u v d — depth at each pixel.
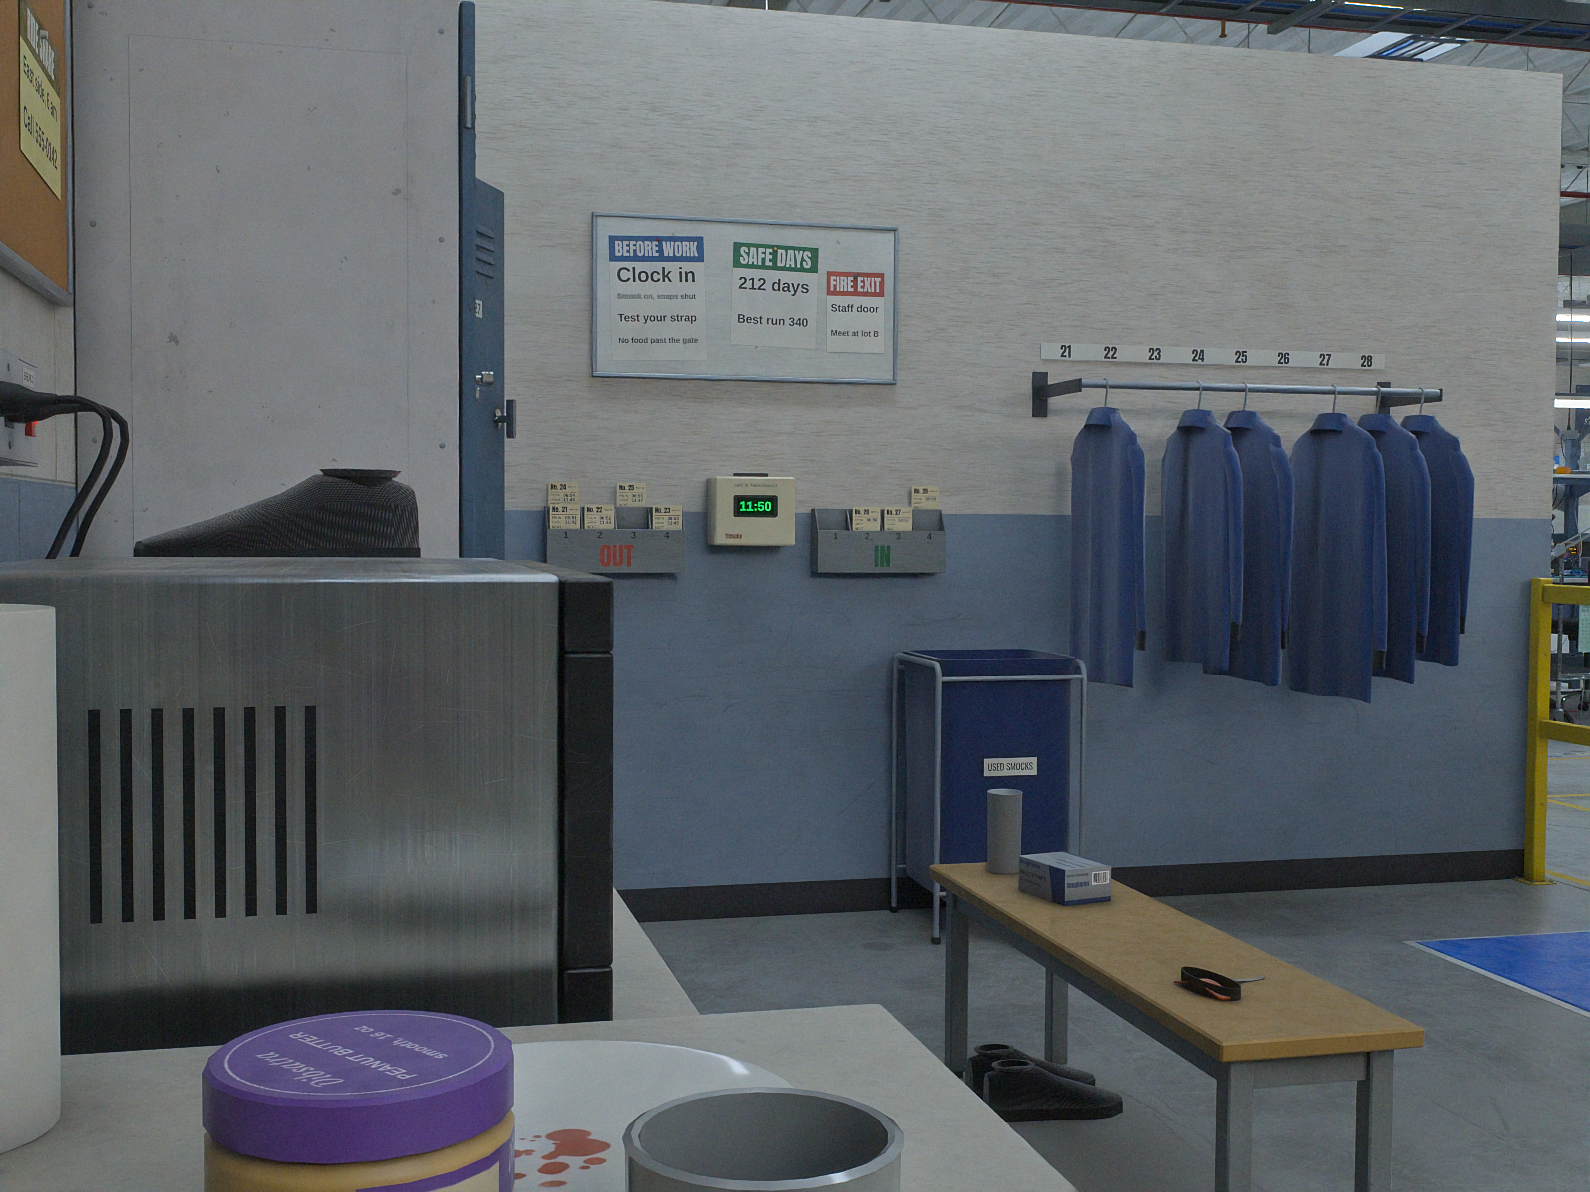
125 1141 0.739
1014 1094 3.383
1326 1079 2.503
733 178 5.031
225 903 0.936
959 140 5.193
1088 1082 3.551
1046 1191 0.690
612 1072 0.798
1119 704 5.396
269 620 0.936
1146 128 5.337
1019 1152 0.733
